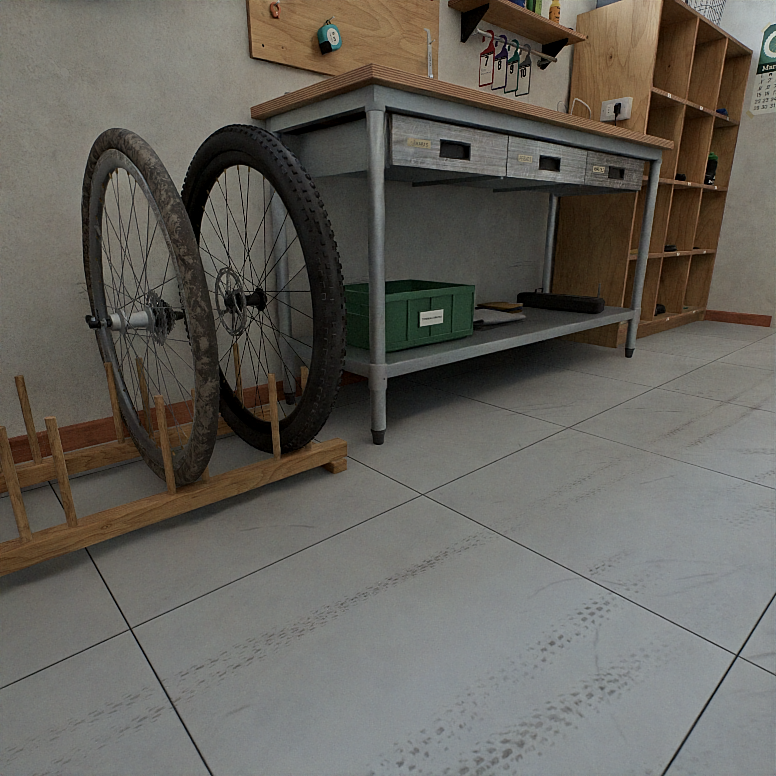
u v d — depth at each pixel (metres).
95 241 1.190
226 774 0.558
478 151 1.451
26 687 0.665
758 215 3.028
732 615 0.785
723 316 3.256
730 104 2.966
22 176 1.198
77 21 1.201
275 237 1.576
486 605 0.808
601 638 0.742
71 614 0.792
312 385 1.007
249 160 1.040
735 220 3.117
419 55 1.841
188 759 0.574
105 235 1.336
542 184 1.904
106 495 1.149
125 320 1.019
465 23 1.955
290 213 0.968
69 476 1.239
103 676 0.681
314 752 0.581
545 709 0.632
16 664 0.701
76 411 1.383
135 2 1.267
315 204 0.927
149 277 1.429
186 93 1.387
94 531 0.911
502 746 0.587
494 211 2.325
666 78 2.497
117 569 0.897
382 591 0.840
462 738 0.596
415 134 1.290
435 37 1.870
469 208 2.213
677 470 1.257
